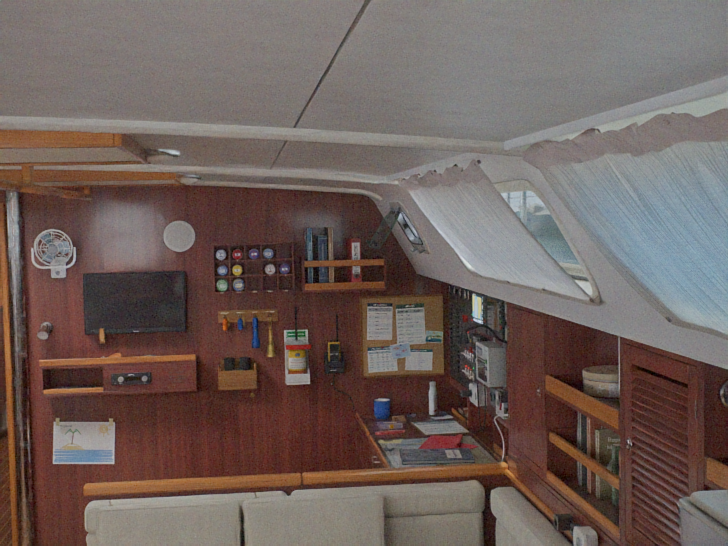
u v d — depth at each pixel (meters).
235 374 5.091
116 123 1.852
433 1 0.778
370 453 4.638
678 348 2.099
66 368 5.074
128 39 1.001
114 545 3.386
